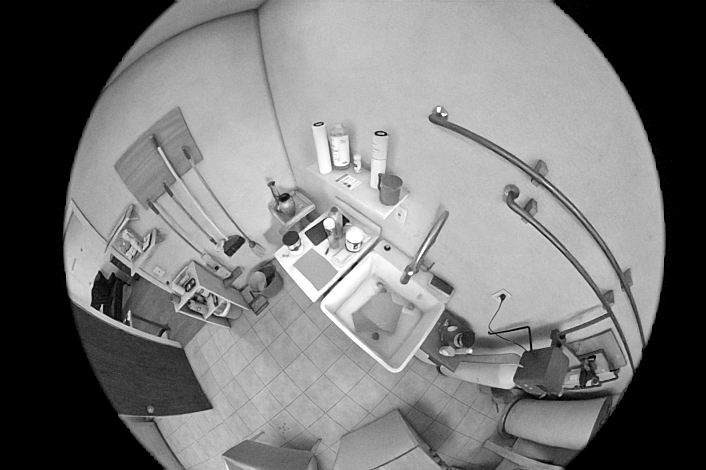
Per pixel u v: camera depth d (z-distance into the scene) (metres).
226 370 1.232
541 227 0.339
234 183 1.147
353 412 1.152
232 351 1.375
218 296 1.294
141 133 0.310
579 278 0.314
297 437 0.931
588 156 0.158
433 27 0.225
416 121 0.510
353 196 0.741
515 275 0.580
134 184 0.407
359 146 0.781
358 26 0.321
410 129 0.549
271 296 1.784
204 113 0.633
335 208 0.951
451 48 0.253
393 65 0.397
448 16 0.172
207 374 1.137
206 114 0.650
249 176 1.229
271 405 1.109
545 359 0.366
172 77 0.278
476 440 0.799
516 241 0.503
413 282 1.024
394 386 1.305
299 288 1.859
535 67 0.139
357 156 0.759
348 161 0.822
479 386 1.202
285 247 1.115
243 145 1.026
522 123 0.275
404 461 0.453
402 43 0.317
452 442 0.855
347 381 1.336
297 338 1.552
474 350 1.303
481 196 0.523
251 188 1.310
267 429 0.927
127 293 1.324
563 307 0.413
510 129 0.314
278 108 0.989
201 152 0.779
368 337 1.103
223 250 1.367
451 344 0.993
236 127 0.892
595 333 0.244
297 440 0.908
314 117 0.834
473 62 0.250
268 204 1.564
